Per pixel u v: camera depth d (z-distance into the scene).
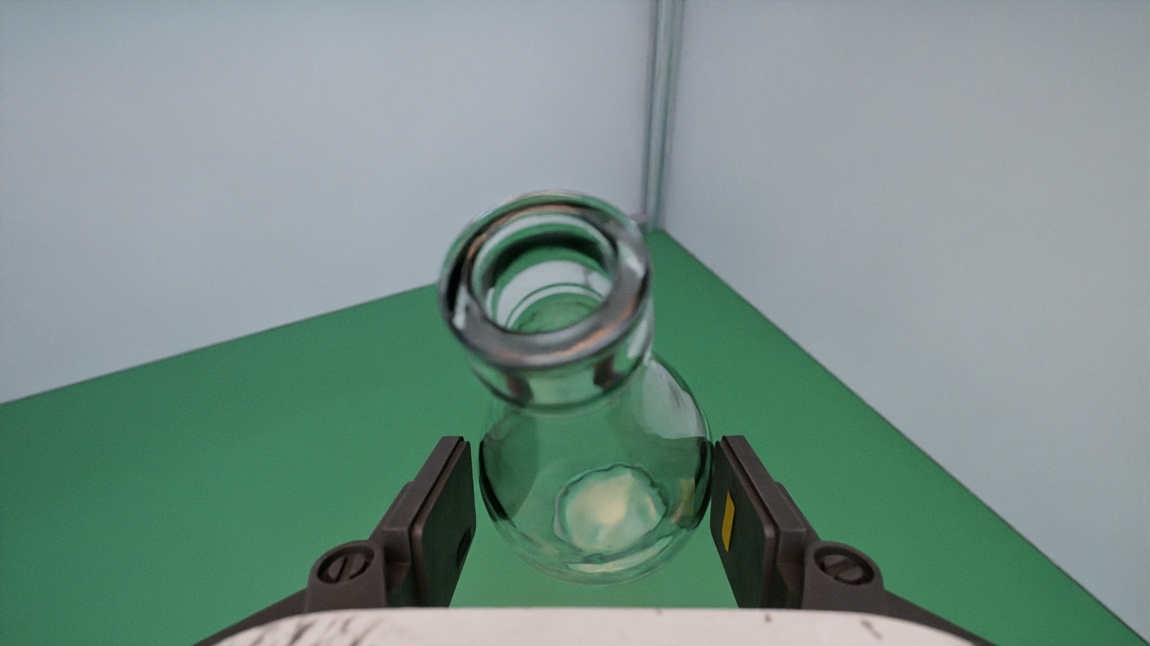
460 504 0.116
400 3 0.610
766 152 0.670
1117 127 0.347
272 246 0.725
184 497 0.572
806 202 0.632
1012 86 0.395
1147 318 0.364
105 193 0.599
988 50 0.402
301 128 0.647
